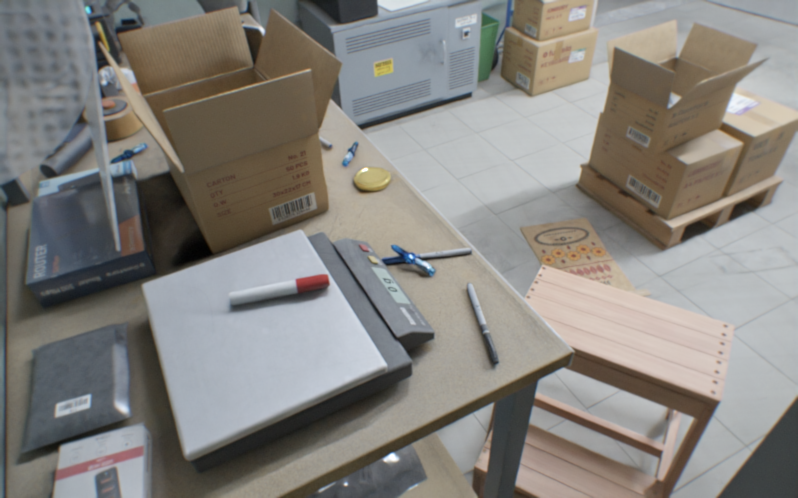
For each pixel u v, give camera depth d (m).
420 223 0.962
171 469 0.654
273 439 0.658
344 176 1.078
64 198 0.975
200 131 0.780
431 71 2.830
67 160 1.108
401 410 0.697
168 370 0.682
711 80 1.735
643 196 2.136
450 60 2.857
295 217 0.969
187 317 0.745
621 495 1.223
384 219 0.975
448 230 0.945
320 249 0.857
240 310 0.749
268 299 0.762
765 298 1.931
